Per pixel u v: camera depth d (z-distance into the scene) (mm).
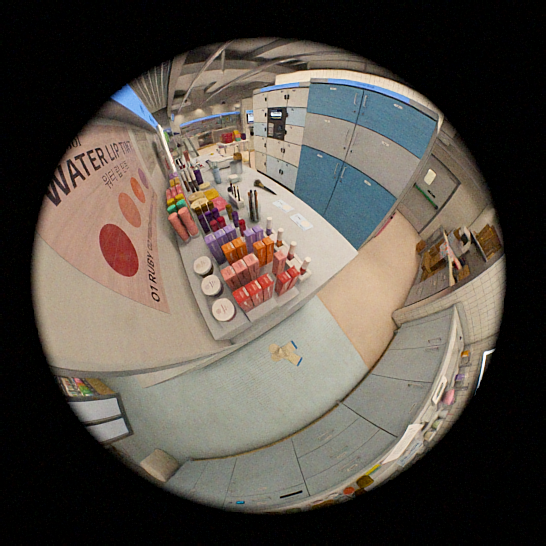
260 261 376
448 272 548
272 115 1098
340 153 872
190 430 626
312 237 511
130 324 67
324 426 583
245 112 2092
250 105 1921
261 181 705
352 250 492
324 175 1229
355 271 1475
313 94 450
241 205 562
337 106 447
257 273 299
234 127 4256
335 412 685
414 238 1928
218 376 981
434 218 1372
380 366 828
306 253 476
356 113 396
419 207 1689
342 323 1213
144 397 699
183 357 118
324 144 925
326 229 535
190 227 308
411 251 1723
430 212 1434
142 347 68
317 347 1120
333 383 949
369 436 240
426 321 666
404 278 1451
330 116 605
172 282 201
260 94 806
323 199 1479
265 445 622
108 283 57
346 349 1095
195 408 787
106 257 60
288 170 1769
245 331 361
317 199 1564
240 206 564
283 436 687
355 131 565
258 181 652
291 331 1190
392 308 1259
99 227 51
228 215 469
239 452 547
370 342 1105
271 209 578
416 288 1101
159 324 110
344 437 357
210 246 285
